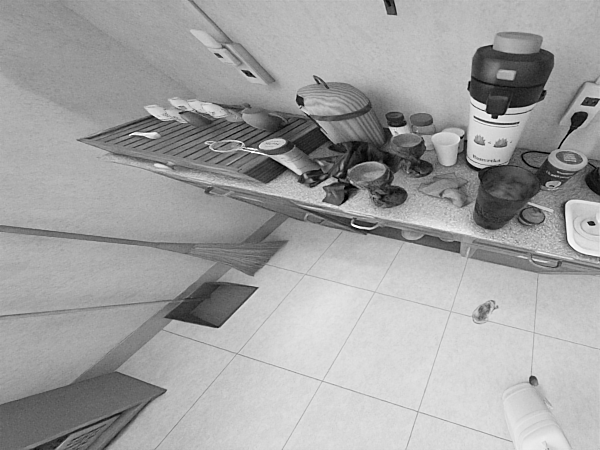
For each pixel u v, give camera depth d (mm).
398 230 1173
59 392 670
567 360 877
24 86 502
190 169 519
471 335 925
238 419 729
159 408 739
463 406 772
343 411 751
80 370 725
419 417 748
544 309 1009
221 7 431
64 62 536
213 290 1003
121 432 699
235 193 670
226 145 507
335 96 433
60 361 679
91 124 598
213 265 1007
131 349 826
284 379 803
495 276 1111
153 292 837
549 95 457
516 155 612
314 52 485
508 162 551
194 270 943
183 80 704
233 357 842
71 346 690
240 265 993
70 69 546
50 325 640
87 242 655
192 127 556
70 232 622
